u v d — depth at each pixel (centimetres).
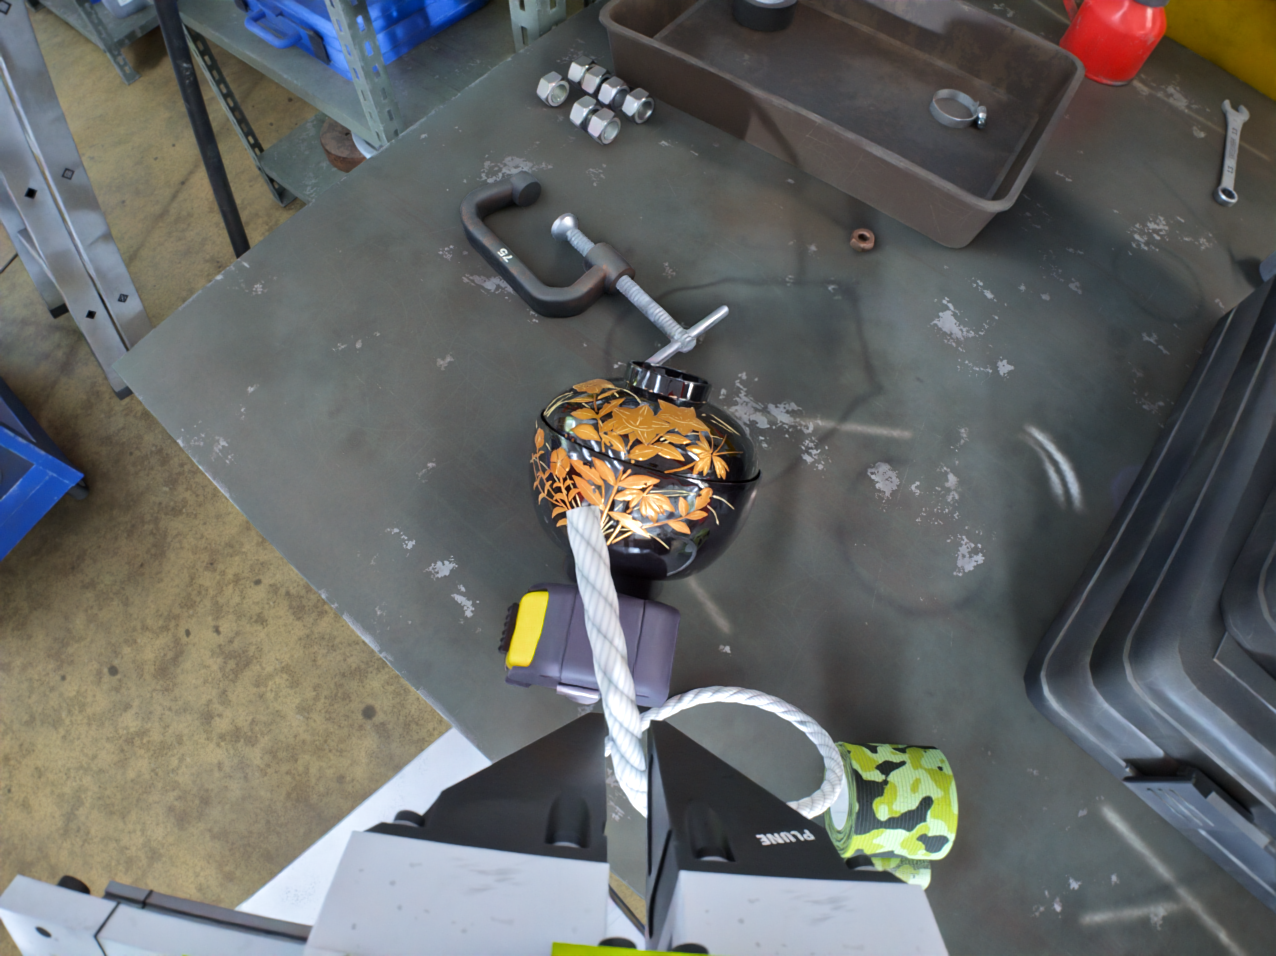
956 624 38.8
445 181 51.8
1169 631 27.1
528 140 53.7
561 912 9.5
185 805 112.1
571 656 29.7
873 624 38.8
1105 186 53.6
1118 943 31.8
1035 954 31.7
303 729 118.4
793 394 44.7
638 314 47.0
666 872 12.1
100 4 186.9
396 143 53.5
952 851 33.9
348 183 51.7
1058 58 52.4
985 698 37.1
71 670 120.6
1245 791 26.4
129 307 122.5
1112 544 37.9
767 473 42.4
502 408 43.9
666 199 51.3
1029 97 56.2
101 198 169.7
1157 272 49.9
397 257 48.7
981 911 32.7
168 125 181.1
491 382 44.6
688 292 47.8
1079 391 45.3
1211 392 39.2
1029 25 62.7
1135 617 29.5
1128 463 43.2
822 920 9.9
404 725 119.3
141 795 112.3
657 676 29.8
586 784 13.2
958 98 56.3
